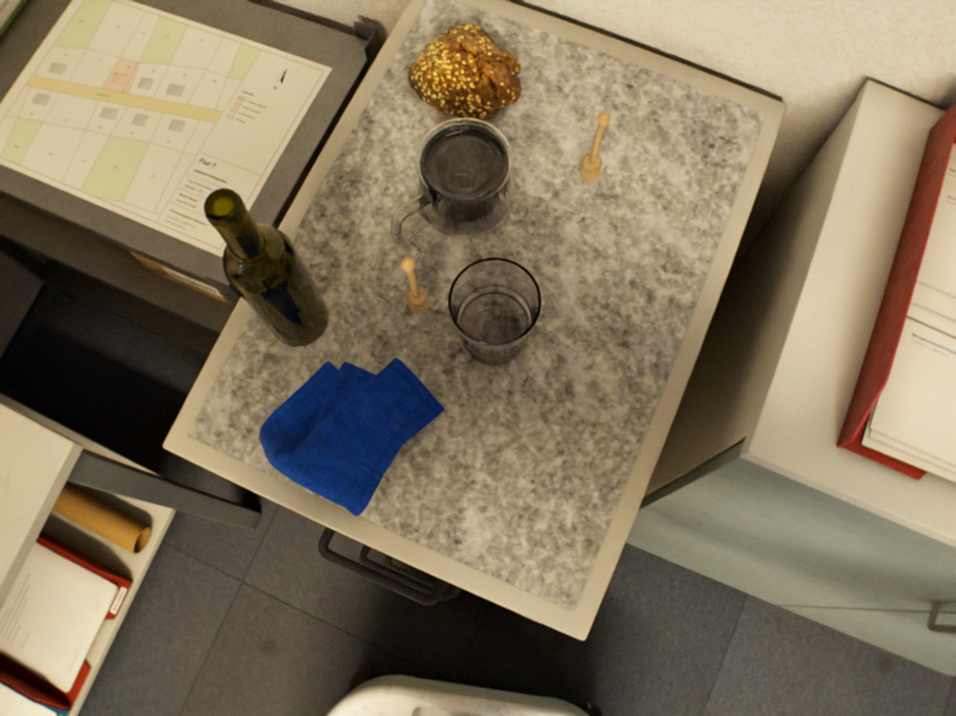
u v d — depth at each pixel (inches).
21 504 34.26
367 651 65.97
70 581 56.55
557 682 65.12
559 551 28.90
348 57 41.96
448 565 28.86
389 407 29.61
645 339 30.97
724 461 30.22
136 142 40.80
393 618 66.68
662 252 31.92
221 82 41.68
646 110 33.67
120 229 39.48
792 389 27.19
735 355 36.74
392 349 30.99
